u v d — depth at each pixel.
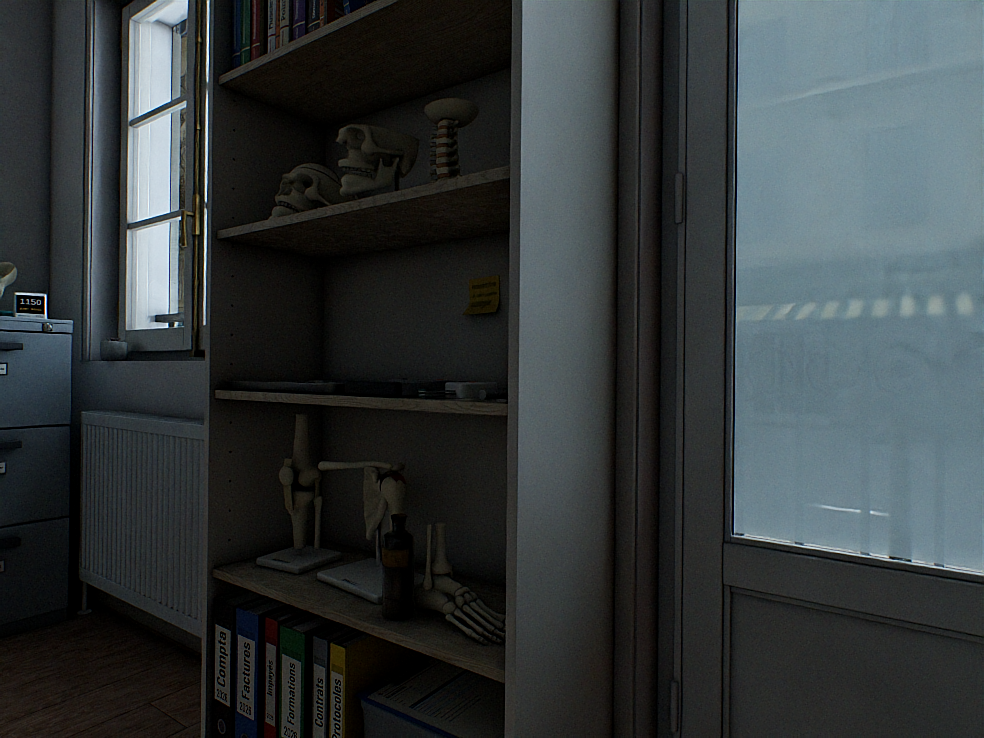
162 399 2.076
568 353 0.965
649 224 1.134
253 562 1.349
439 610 1.050
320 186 1.309
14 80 2.543
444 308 1.316
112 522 2.033
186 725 1.537
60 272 2.577
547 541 0.916
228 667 1.265
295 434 1.348
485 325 1.253
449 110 1.111
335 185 1.330
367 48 1.156
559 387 0.943
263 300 1.405
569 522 0.972
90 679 1.759
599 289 1.055
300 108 1.425
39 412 2.086
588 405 1.023
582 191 1.001
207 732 1.302
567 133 0.958
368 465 1.195
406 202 1.008
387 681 1.139
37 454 2.082
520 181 0.850
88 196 2.399
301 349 1.490
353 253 1.454
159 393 2.088
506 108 1.227
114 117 2.469
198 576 1.725
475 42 1.131
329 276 1.533
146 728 1.523
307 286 1.504
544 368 0.905
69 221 2.529
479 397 0.984
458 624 1.002
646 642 1.135
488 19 1.056
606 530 1.084
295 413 1.478
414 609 1.093
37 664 1.844
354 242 1.328
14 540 2.003
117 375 2.269
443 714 1.029
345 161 1.187
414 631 1.001
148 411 2.131
